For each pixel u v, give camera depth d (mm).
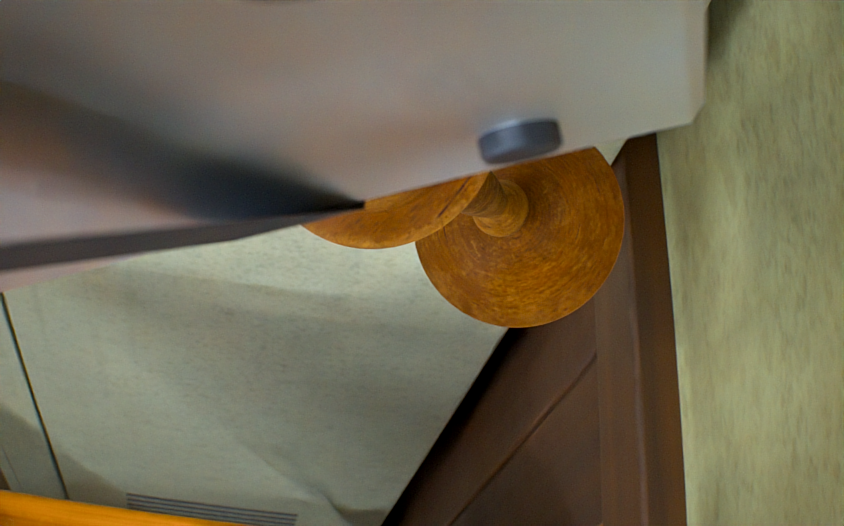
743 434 370
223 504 964
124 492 951
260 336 650
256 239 551
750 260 384
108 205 74
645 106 78
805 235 345
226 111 57
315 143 69
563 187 291
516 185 278
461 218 296
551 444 590
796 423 334
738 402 378
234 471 878
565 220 290
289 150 69
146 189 71
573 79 65
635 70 66
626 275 458
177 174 69
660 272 458
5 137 52
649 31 58
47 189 65
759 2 398
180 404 752
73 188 66
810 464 320
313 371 693
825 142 338
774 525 336
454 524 799
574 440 552
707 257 423
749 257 385
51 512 449
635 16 54
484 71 60
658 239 467
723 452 383
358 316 623
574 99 71
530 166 293
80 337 662
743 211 395
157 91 51
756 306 375
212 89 52
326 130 66
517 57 58
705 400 406
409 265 570
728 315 397
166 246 78
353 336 646
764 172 381
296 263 571
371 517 979
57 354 687
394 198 166
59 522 448
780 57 377
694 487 403
